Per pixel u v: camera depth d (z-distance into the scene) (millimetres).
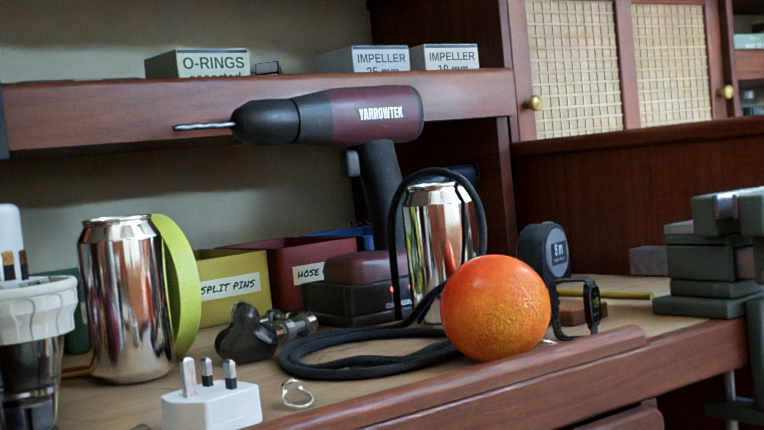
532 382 638
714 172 995
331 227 1433
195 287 799
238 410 577
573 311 803
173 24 1276
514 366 631
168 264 800
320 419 544
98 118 880
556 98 1319
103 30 1214
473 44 1207
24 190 1147
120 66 1227
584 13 1351
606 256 1123
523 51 1275
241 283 1021
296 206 1394
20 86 841
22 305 515
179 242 805
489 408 615
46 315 523
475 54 1208
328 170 1432
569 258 1083
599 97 1368
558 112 1321
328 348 817
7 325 514
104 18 1215
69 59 1185
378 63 1126
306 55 1411
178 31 1280
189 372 577
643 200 1072
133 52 1239
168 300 769
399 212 961
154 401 681
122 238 736
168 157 1267
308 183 1408
